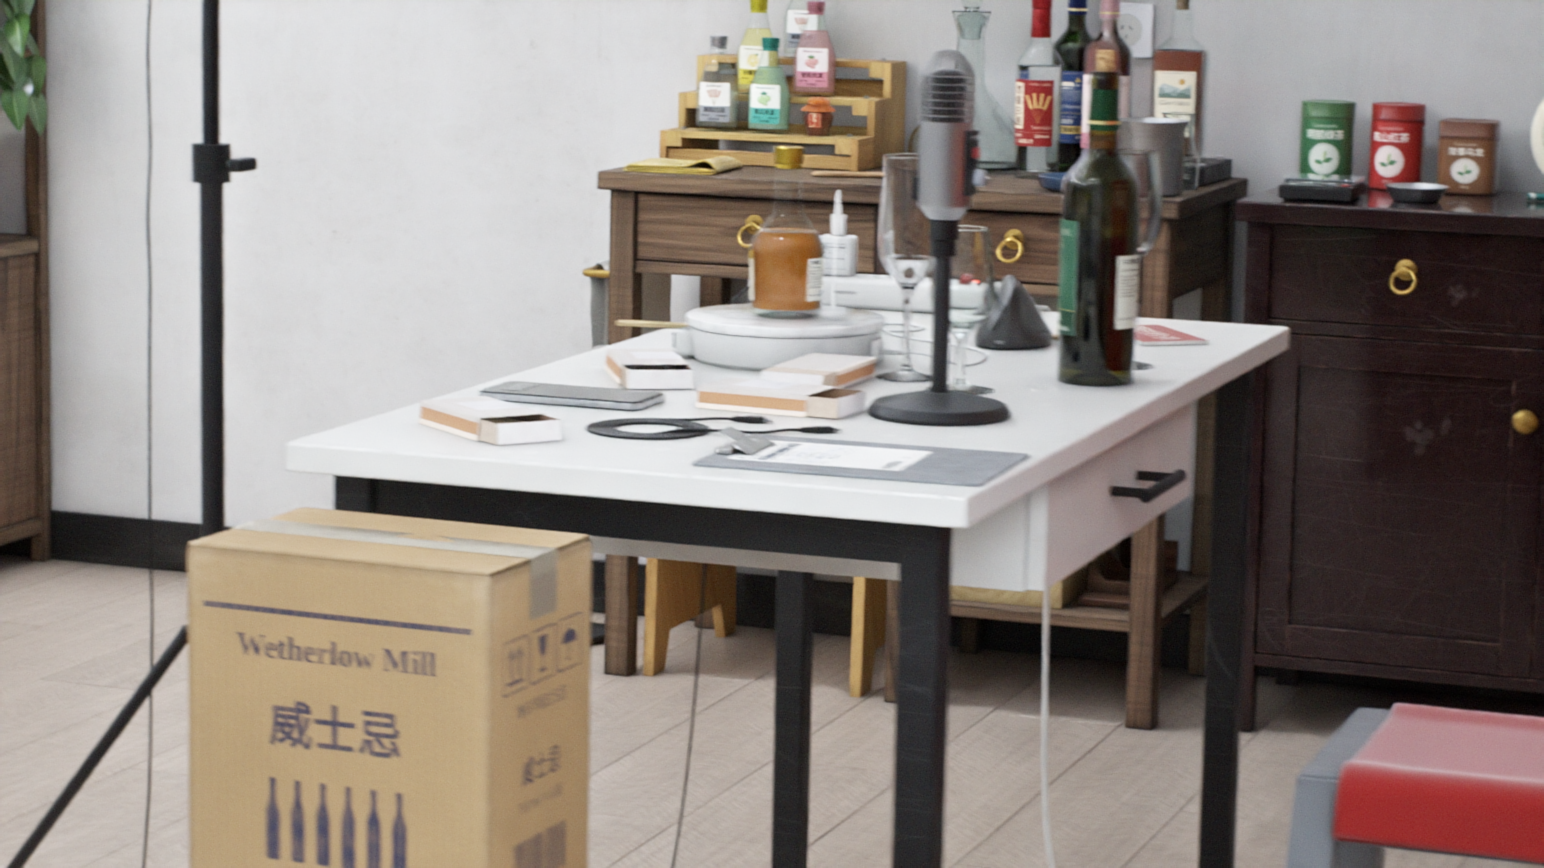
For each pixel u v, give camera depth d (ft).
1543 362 16.378
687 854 14.784
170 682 17.685
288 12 19.737
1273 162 17.947
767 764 16.300
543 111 19.289
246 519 20.273
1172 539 18.401
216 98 12.128
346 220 19.791
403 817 9.051
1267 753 16.693
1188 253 17.227
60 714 16.980
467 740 8.948
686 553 10.625
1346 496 16.810
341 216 19.798
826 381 10.886
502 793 9.015
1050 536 10.278
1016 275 17.028
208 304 12.218
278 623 9.107
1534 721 10.818
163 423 20.373
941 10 18.437
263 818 9.204
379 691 9.023
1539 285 16.336
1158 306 16.785
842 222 13.115
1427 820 10.085
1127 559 18.103
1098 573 17.514
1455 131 17.214
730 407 10.543
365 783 9.077
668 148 18.222
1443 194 16.798
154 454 20.422
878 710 17.394
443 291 19.645
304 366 20.008
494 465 9.601
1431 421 16.621
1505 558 16.564
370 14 19.565
